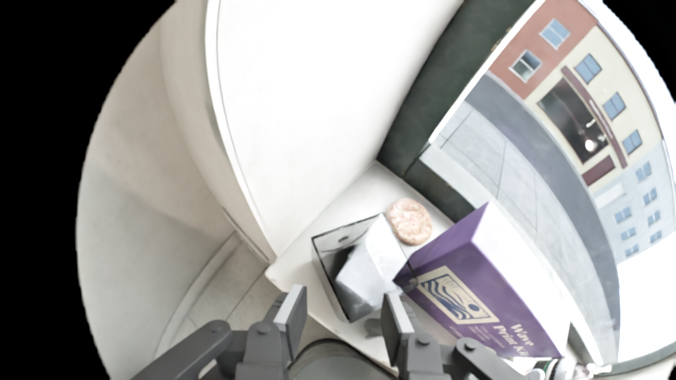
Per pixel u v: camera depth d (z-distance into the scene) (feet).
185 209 0.990
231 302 1.820
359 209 0.904
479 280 0.467
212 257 1.649
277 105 0.241
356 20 0.195
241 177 0.281
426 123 0.743
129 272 0.451
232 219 1.181
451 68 0.511
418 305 0.821
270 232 0.532
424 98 0.660
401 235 0.891
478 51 0.411
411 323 0.279
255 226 0.518
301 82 0.243
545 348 0.445
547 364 0.804
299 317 0.266
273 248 0.625
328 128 0.437
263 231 0.487
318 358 1.251
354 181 0.954
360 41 0.255
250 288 1.998
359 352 2.140
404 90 0.633
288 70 0.199
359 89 0.406
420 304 0.800
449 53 0.468
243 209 0.455
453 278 0.533
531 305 0.415
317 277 0.722
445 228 1.054
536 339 0.451
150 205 0.590
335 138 0.509
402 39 0.334
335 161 0.627
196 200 1.078
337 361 1.280
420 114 0.725
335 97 0.358
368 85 0.422
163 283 0.935
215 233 1.553
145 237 0.610
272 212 0.473
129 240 0.432
